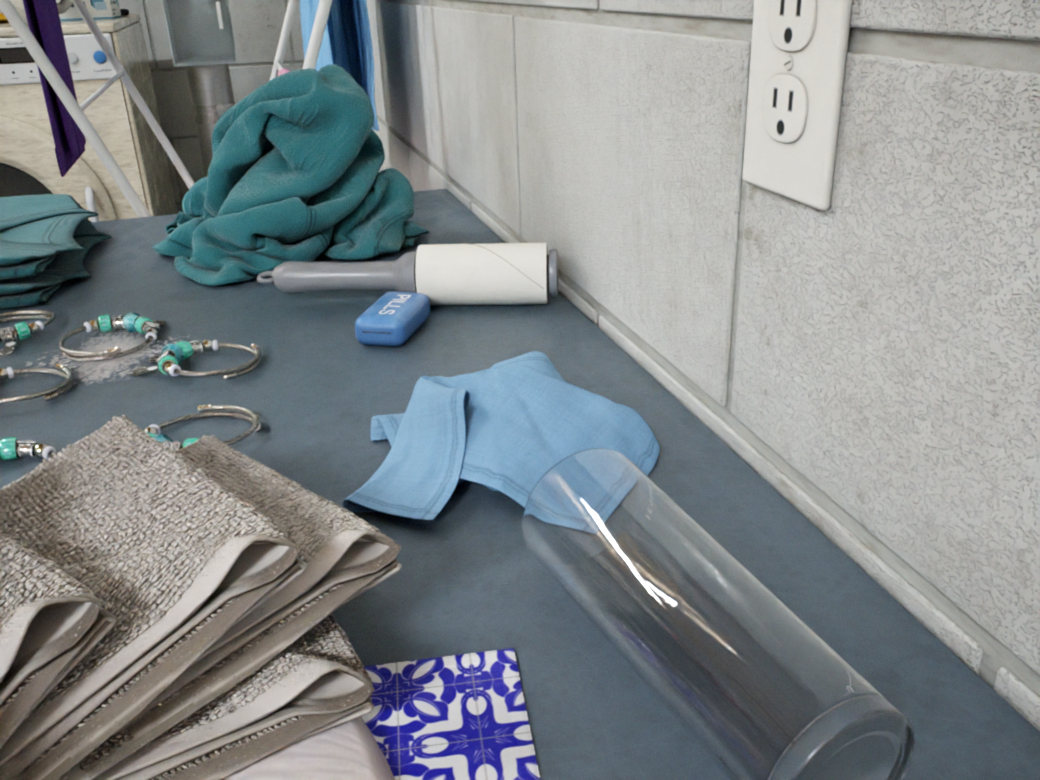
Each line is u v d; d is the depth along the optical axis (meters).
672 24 0.512
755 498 0.451
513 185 0.862
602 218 0.651
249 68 2.845
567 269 0.744
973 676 0.334
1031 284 0.293
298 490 0.372
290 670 0.298
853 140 0.369
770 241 0.440
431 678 0.341
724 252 0.486
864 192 0.367
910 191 0.341
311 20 1.368
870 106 0.356
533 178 0.797
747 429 0.498
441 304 0.721
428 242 0.904
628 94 0.575
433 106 1.166
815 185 0.390
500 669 0.344
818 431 0.425
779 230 0.431
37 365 0.641
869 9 0.348
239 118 0.843
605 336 0.657
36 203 0.960
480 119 0.944
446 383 0.519
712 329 0.513
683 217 0.527
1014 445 0.310
